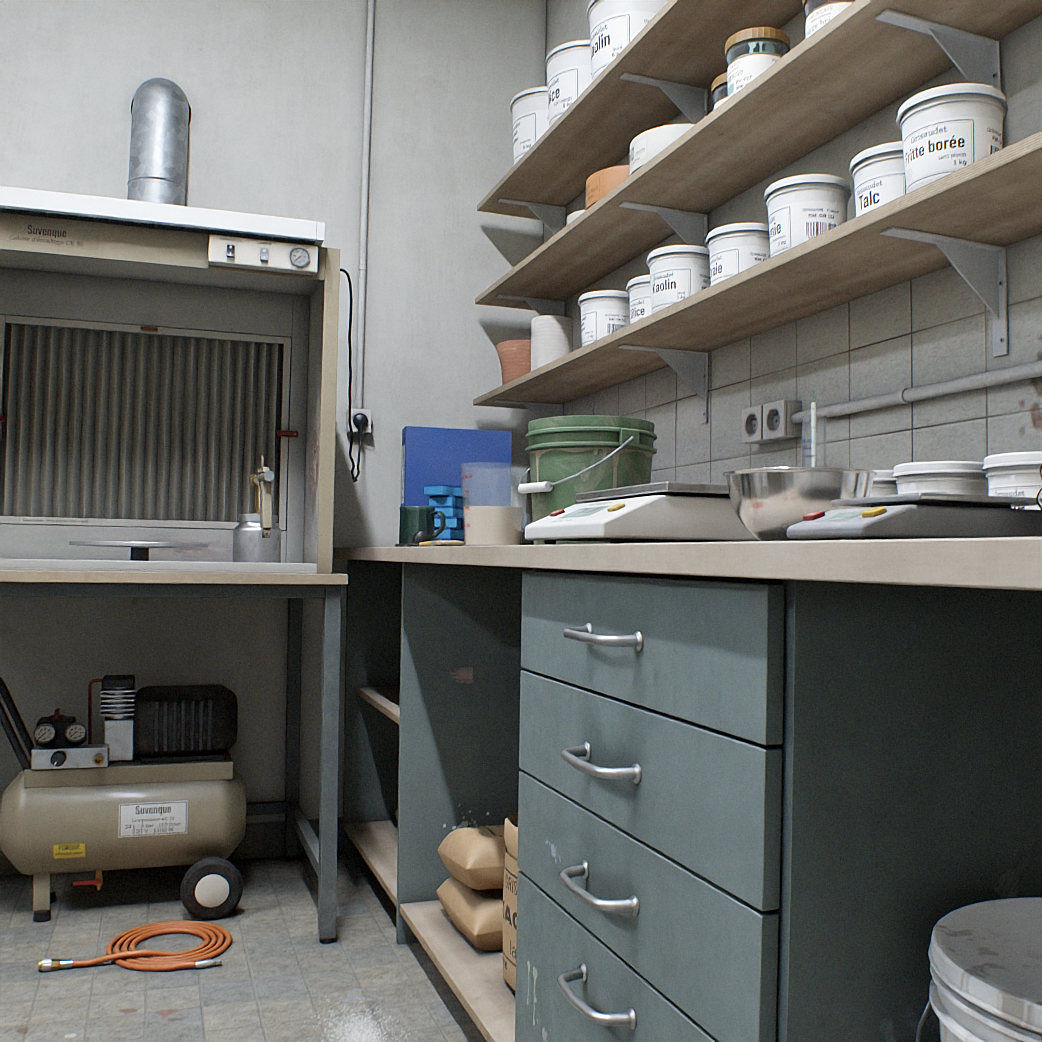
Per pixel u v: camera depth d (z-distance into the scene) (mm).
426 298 2903
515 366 2729
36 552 2320
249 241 2078
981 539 581
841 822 830
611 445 1463
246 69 2738
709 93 2112
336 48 2829
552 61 2384
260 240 2086
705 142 1727
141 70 2639
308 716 2749
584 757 1153
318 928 2114
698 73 2036
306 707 2748
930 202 1177
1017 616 906
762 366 1896
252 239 2081
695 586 934
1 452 2331
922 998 857
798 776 816
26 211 2011
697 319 1796
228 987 1867
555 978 1226
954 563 600
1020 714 904
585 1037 1136
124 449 2406
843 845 831
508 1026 1552
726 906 865
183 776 2273
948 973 708
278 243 2099
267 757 2707
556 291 2738
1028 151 1021
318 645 2765
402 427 2867
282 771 2719
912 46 1372
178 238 2056
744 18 1816
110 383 2417
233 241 2066
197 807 2249
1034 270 1291
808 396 1757
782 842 824
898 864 850
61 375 2363
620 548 1043
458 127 2952
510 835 1681
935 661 870
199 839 2248
